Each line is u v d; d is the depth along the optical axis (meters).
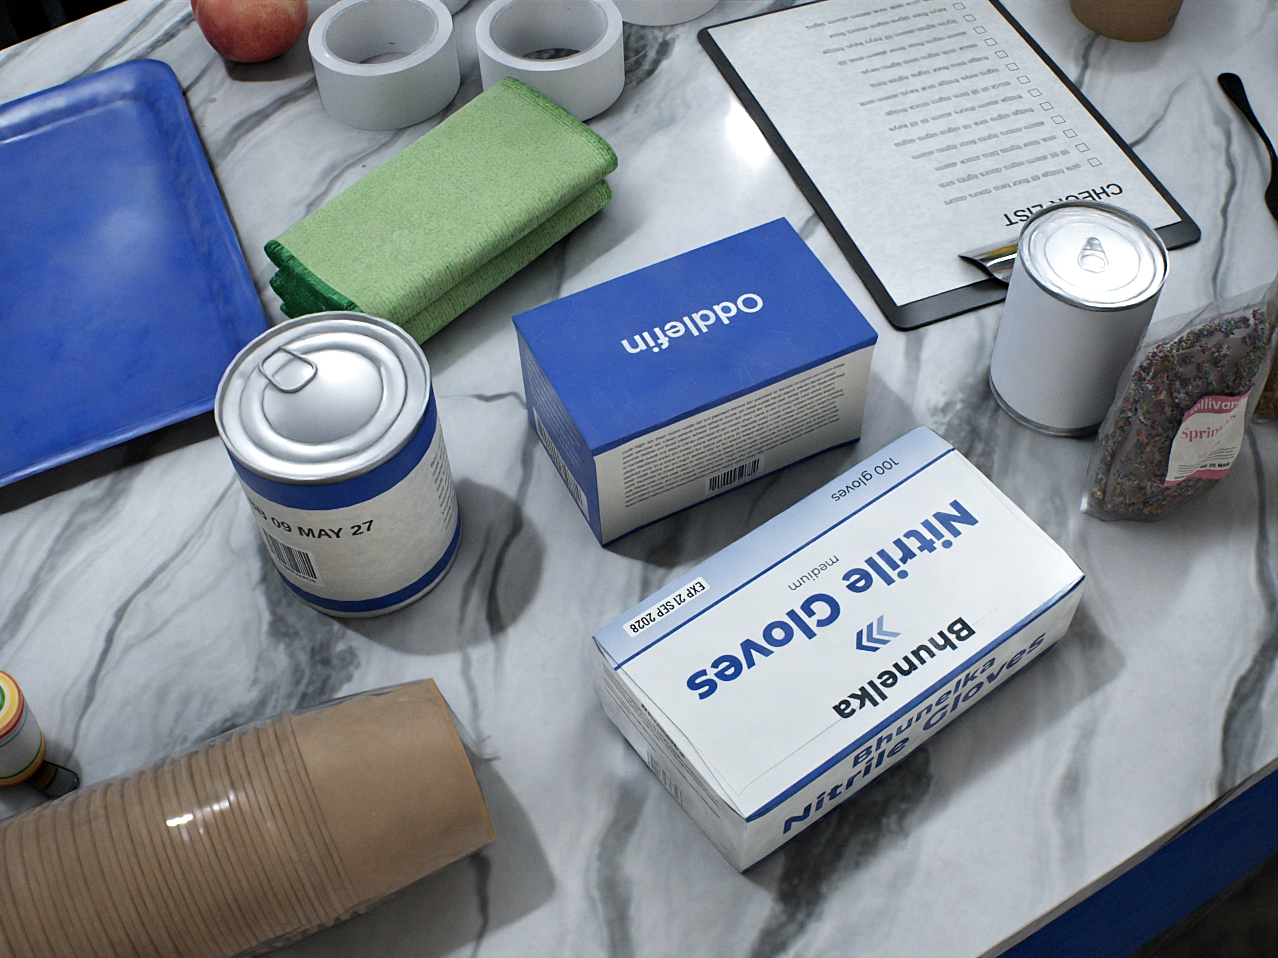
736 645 0.685
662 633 0.690
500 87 0.925
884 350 0.873
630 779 0.718
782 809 0.648
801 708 0.665
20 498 0.829
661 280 0.788
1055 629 0.727
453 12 1.077
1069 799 0.704
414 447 0.698
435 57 0.977
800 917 0.675
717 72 1.028
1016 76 1.013
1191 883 1.241
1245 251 0.915
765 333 0.764
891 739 0.676
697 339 0.762
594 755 0.726
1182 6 1.069
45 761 0.726
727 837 0.667
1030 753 0.719
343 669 0.758
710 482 0.796
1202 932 1.566
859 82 1.011
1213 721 0.725
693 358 0.755
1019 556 0.709
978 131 0.979
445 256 0.848
